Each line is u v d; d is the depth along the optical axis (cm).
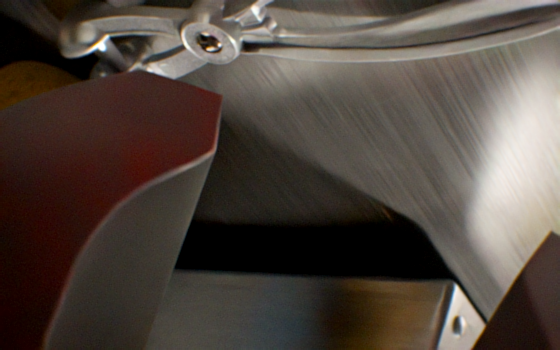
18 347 6.5
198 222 38.8
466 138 27.6
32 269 7.2
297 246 37.3
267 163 32.8
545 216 29.4
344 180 31.9
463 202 30.4
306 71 27.7
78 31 27.1
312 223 35.3
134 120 10.5
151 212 9.5
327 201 33.5
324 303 34.4
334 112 28.9
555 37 23.0
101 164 9.0
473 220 31.1
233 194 35.6
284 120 30.2
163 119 10.9
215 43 25.4
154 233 10.0
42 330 6.7
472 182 29.3
